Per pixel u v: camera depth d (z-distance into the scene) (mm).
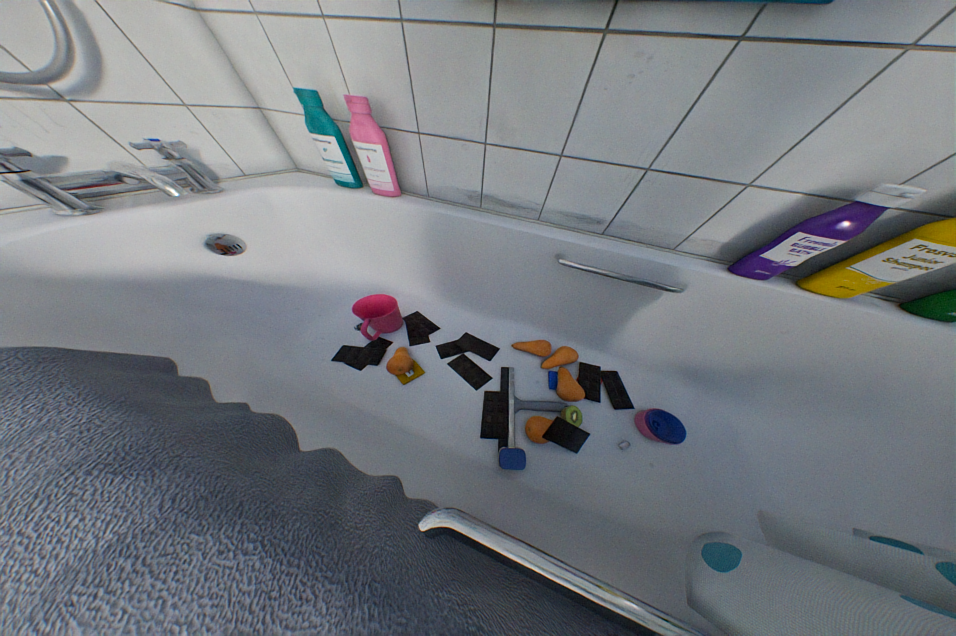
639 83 282
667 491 444
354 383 548
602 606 136
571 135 350
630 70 276
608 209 422
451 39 309
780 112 263
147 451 140
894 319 348
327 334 644
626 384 618
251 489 140
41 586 96
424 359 619
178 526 113
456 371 597
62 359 188
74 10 310
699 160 322
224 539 114
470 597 124
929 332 340
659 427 527
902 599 119
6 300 253
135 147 366
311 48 375
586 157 367
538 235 464
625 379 629
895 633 106
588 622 136
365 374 569
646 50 260
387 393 538
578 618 137
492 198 488
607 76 287
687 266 410
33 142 327
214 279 483
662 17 239
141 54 365
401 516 162
